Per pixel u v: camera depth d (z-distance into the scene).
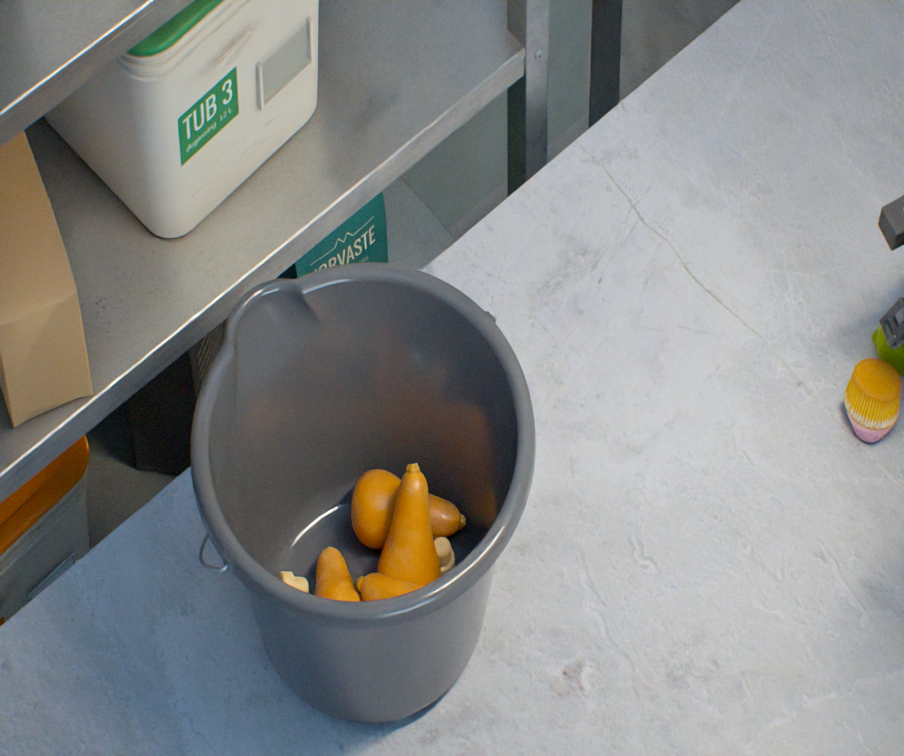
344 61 3.092
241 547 2.599
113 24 2.594
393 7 3.133
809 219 3.113
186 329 2.909
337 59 3.094
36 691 2.812
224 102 2.893
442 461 2.864
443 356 2.789
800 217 3.115
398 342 2.806
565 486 2.931
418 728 2.782
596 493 2.926
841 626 2.836
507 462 2.720
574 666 2.817
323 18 3.126
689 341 3.027
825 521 2.903
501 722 2.784
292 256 2.983
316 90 3.036
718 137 3.178
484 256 3.093
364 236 3.278
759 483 2.929
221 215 2.980
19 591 3.071
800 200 3.127
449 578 2.575
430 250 3.532
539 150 3.220
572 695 2.799
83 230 2.973
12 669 2.826
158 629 2.848
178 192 2.912
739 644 2.827
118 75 2.814
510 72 3.104
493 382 2.736
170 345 2.904
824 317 3.041
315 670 2.697
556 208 3.127
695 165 3.157
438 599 2.570
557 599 2.858
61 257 2.773
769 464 2.941
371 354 2.819
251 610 2.858
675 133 3.182
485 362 2.740
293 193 2.994
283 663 2.741
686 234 3.105
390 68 3.086
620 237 3.104
